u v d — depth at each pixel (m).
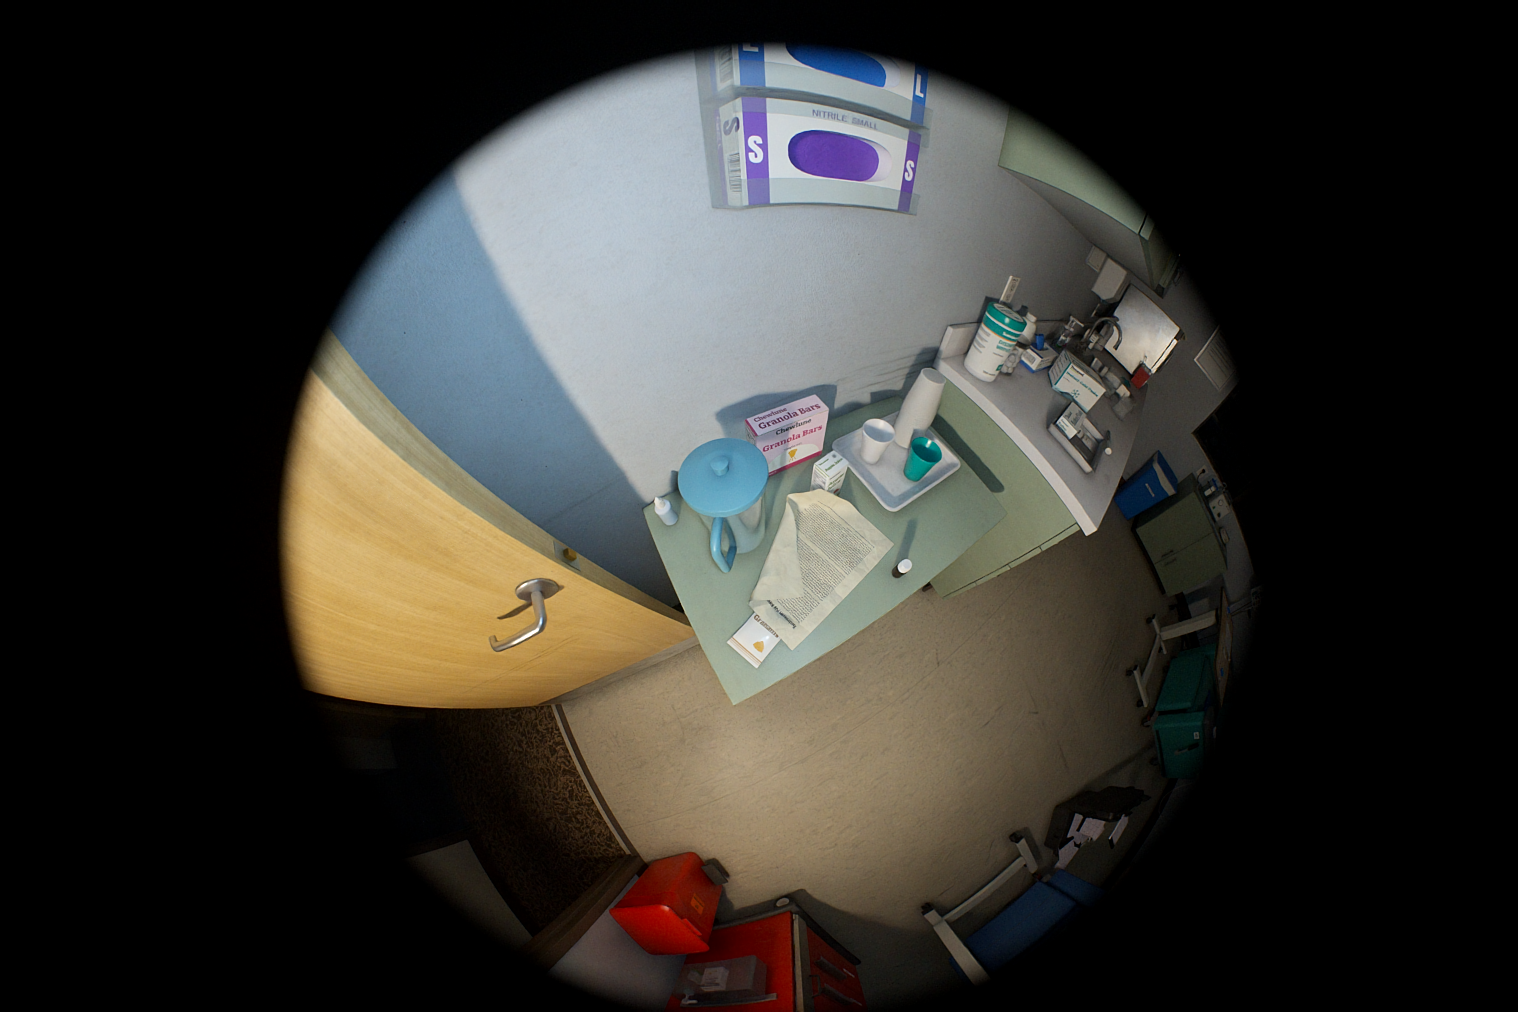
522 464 0.351
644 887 0.555
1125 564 1.264
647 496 0.588
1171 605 1.024
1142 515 1.292
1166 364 0.652
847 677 1.161
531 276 0.169
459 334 0.159
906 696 1.110
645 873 0.666
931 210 0.266
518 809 0.800
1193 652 0.593
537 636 0.447
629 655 0.865
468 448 0.267
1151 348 0.592
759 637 0.473
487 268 0.128
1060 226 0.278
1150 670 0.837
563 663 0.637
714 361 0.410
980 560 0.865
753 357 0.439
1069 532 0.507
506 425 0.289
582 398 0.338
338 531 0.073
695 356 0.385
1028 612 1.215
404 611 0.189
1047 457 0.504
